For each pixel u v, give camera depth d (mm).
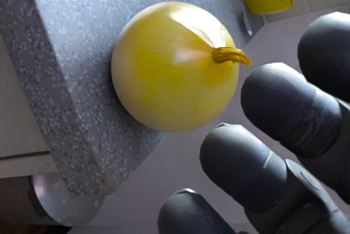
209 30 224
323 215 124
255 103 119
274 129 120
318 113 114
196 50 216
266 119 119
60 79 223
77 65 234
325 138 114
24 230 1197
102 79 255
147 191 1076
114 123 259
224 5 532
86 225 1250
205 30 222
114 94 264
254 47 798
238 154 134
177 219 136
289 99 115
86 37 247
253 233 928
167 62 216
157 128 247
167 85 219
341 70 86
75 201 857
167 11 231
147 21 229
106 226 1205
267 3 629
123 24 289
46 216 822
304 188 130
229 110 878
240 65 826
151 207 1095
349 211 852
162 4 241
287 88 115
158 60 218
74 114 230
